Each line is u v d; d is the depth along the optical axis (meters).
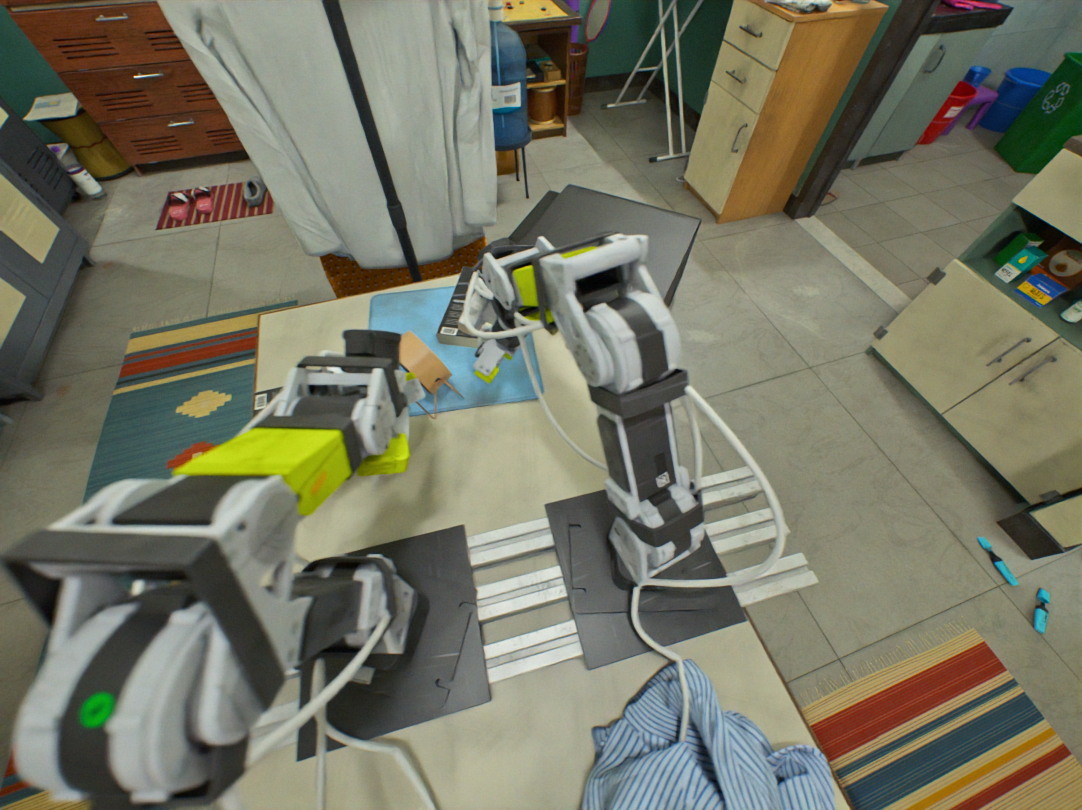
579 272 0.325
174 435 1.518
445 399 0.730
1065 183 1.105
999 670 1.152
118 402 1.593
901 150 2.586
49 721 0.163
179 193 2.272
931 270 2.091
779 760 0.452
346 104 0.783
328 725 0.428
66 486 1.411
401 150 0.871
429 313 0.844
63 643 0.183
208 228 2.201
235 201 2.330
